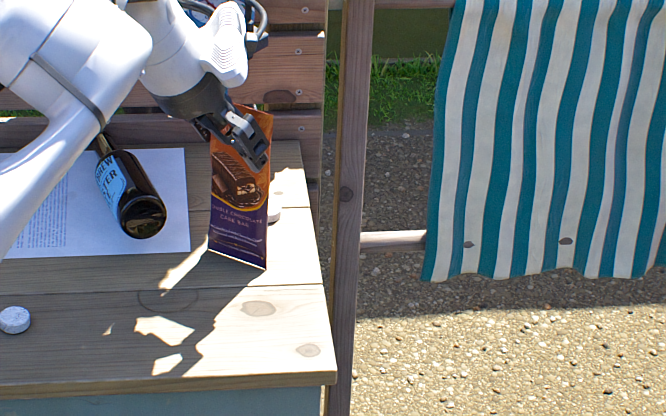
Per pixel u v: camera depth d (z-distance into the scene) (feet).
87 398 5.388
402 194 11.317
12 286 5.670
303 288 5.726
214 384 5.353
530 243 7.136
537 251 7.158
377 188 11.365
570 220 7.117
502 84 6.658
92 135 3.647
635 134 6.909
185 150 6.416
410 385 9.682
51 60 3.569
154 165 6.316
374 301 10.327
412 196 11.302
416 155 11.717
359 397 9.578
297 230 6.008
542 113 6.762
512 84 6.634
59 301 5.612
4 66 3.593
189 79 5.032
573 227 7.141
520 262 7.194
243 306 5.630
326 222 11.009
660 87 6.750
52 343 5.429
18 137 6.379
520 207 7.030
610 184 6.966
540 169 6.910
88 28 3.588
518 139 6.787
